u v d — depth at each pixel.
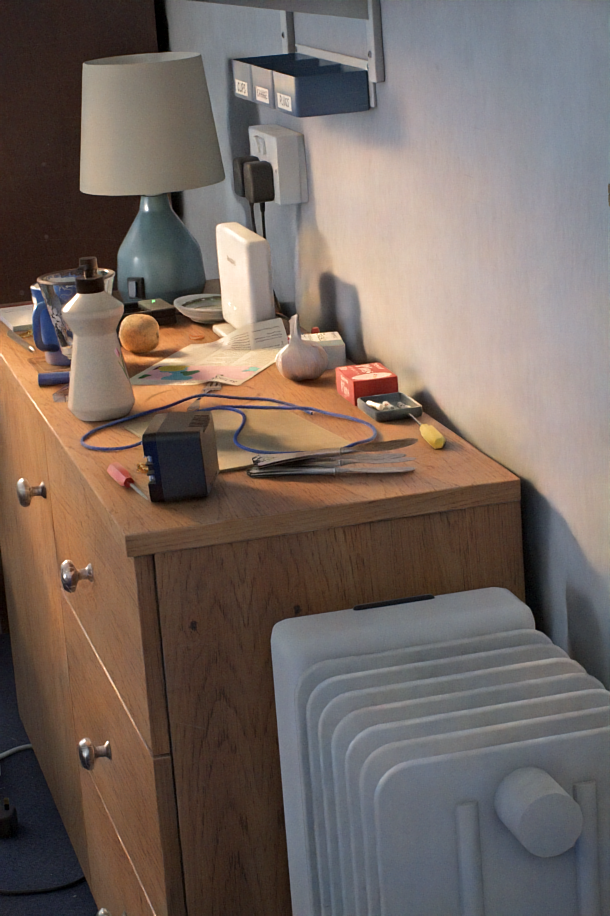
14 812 3.129
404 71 2.367
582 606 2.056
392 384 2.438
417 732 1.790
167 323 2.939
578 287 1.959
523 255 2.085
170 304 3.071
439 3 2.225
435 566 2.116
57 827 3.133
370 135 2.523
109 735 2.361
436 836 1.725
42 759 3.066
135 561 2.041
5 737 3.476
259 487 2.148
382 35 2.427
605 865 1.769
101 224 3.586
